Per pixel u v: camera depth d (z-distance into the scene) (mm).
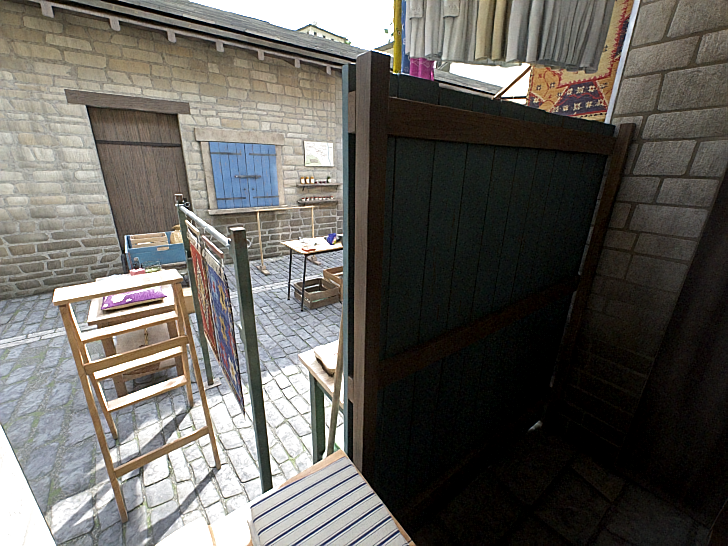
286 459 1845
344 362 901
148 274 1614
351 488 717
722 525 1417
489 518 1551
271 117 5113
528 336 1607
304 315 3600
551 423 2024
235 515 741
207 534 617
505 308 1338
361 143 656
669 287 1489
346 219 758
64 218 3984
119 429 2032
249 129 4970
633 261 1581
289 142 5395
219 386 2436
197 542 603
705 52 1274
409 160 816
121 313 2061
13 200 3681
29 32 3412
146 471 1758
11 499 480
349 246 777
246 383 2480
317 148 5698
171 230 4831
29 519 525
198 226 4916
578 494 1671
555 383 1955
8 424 2060
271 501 688
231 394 2353
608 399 1783
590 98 1989
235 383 1508
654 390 1597
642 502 1637
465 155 940
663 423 1591
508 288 1335
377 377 855
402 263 906
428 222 927
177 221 4845
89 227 4151
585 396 1880
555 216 1412
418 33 1762
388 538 623
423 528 1506
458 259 1063
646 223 1515
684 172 1382
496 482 1731
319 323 3427
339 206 6336
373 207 688
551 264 1531
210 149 4658
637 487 1715
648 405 1628
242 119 4872
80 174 3959
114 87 3926
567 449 1939
